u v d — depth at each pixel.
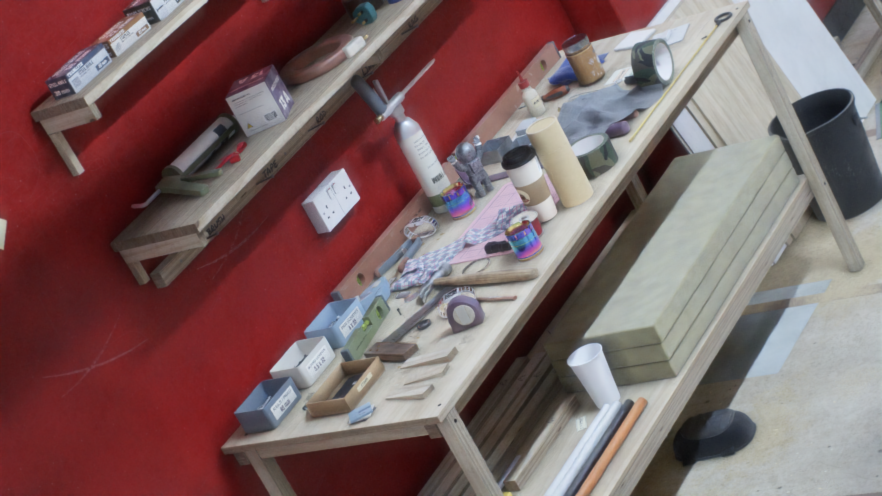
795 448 5.138
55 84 4.356
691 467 5.289
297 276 4.944
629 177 5.016
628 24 5.941
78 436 4.354
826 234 6.043
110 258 4.501
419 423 4.303
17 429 4.235
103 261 4.484
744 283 5.335
